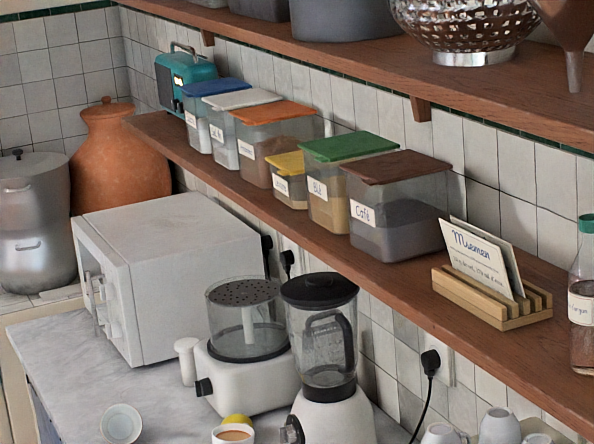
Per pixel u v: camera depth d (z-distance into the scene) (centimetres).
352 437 212.3
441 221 158.4
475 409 201.0
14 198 311.1
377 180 169.8
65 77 367.8
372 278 169.8
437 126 192.2
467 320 152.2
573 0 120.5
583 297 130.0
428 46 149.3
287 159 208.5
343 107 225.5
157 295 264.8
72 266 325.9
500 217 179.8
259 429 236.3
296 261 263.9
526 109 122.9
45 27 361.1
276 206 207.9
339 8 171.7
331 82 228.2
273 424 237.8
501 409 155.7
